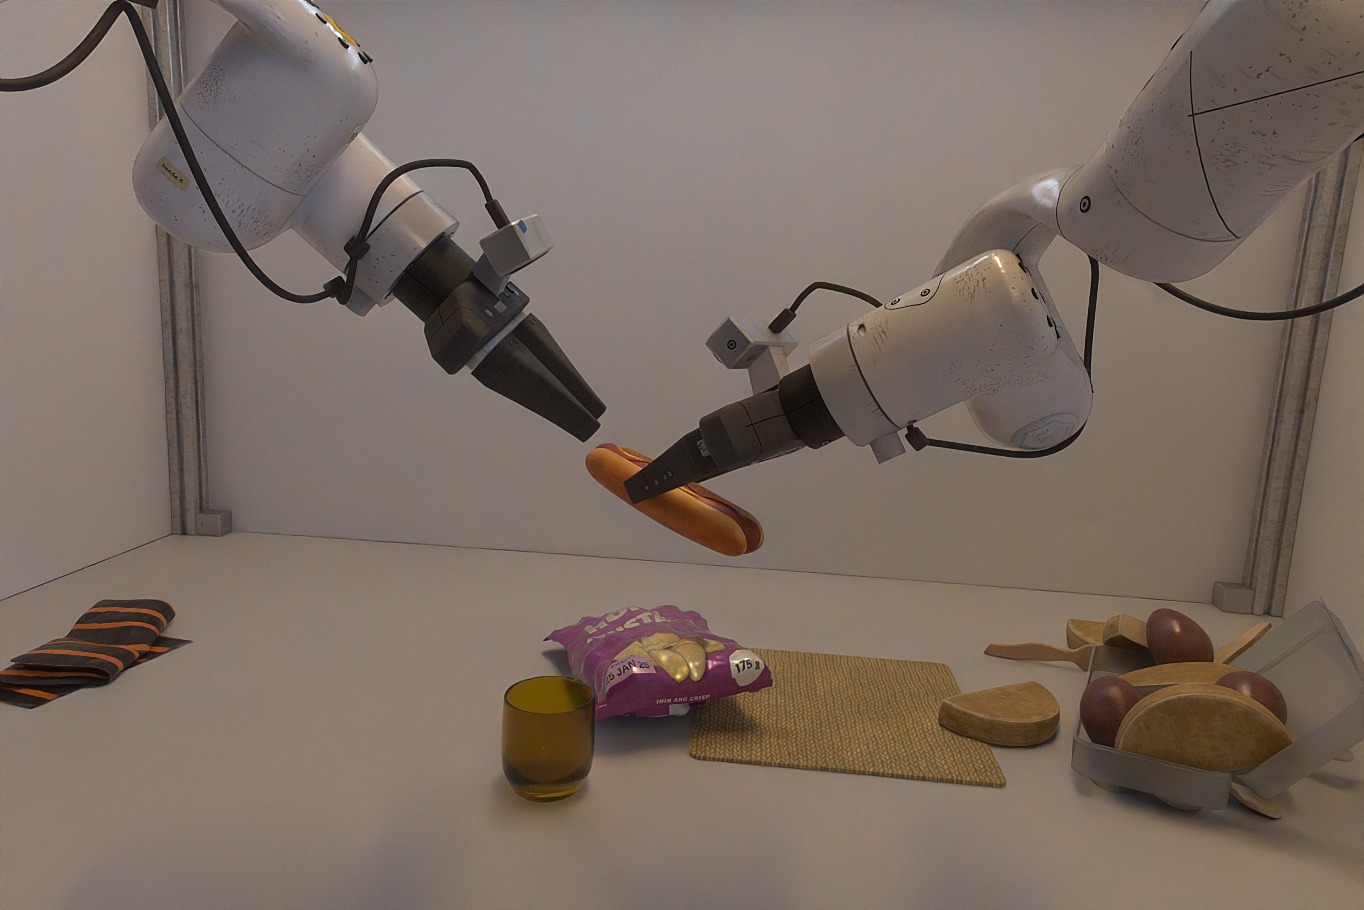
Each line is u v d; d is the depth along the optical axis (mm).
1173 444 1378
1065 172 518
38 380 1230
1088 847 758
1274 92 380
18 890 653
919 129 1341
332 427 1503
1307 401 1313
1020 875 715
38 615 1149
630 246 1409
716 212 1388
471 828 740
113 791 775
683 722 935
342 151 517
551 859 705
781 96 1352
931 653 1152
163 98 425
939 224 1360
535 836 733
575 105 1383
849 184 1363
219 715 910
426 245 571
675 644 922
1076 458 1395
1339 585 1241
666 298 1416
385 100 1409
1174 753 803
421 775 815
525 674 1032
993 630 1245
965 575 1441
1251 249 1325
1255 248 1324
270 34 450
